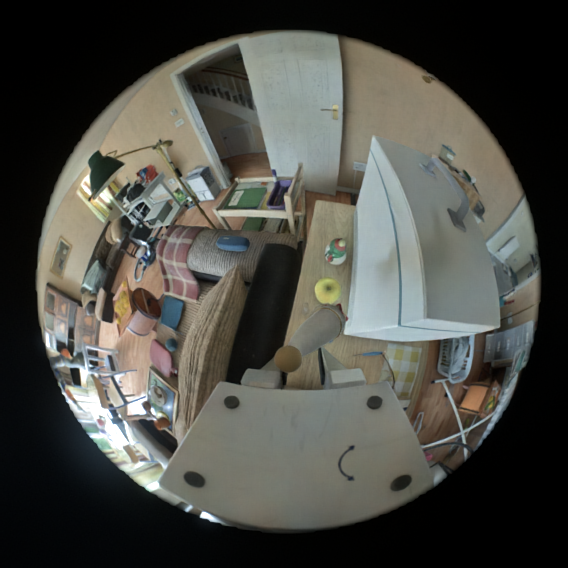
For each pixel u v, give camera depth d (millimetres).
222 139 2003
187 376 336
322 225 559
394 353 368
